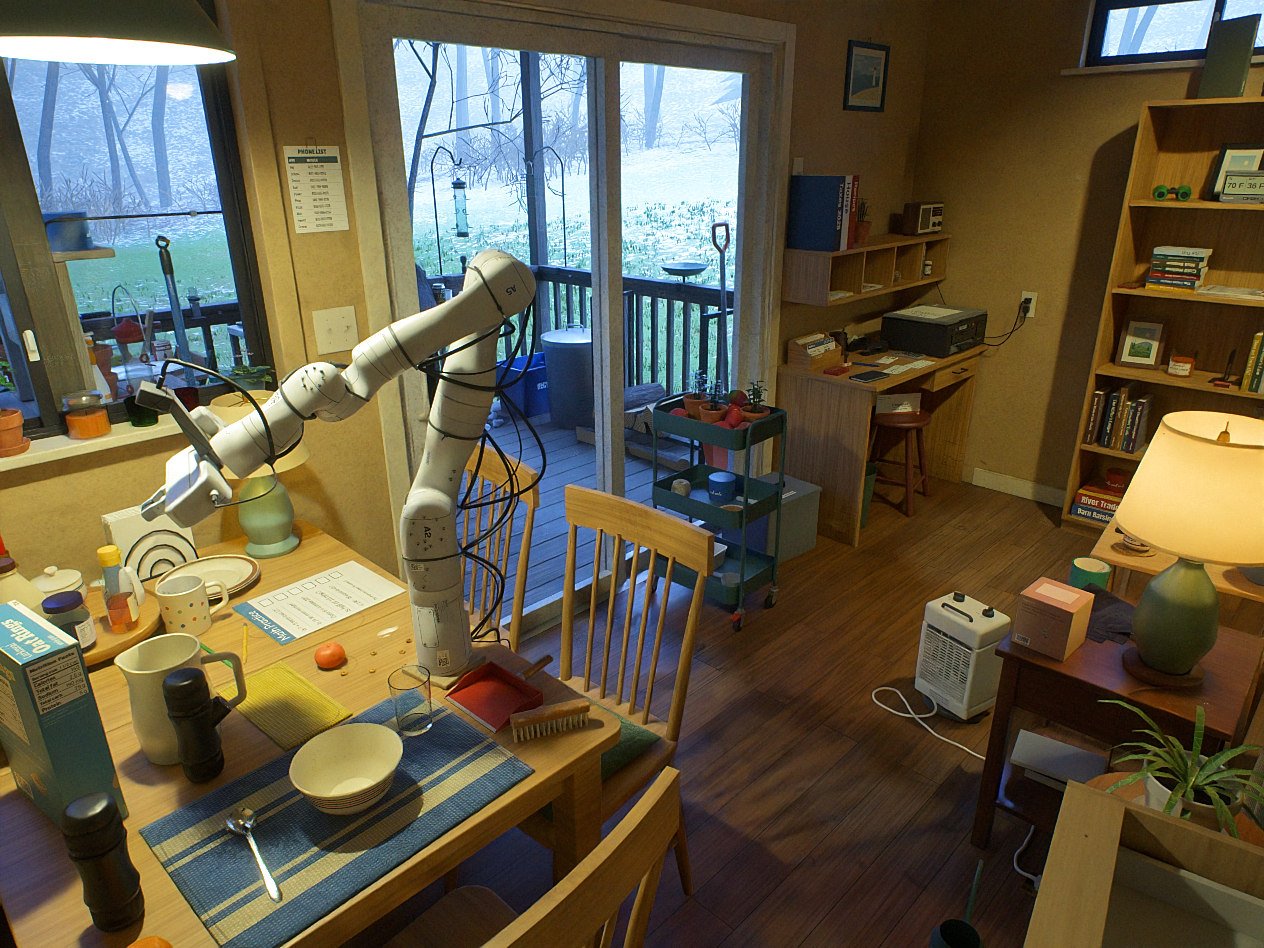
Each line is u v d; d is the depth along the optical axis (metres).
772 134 3.278
